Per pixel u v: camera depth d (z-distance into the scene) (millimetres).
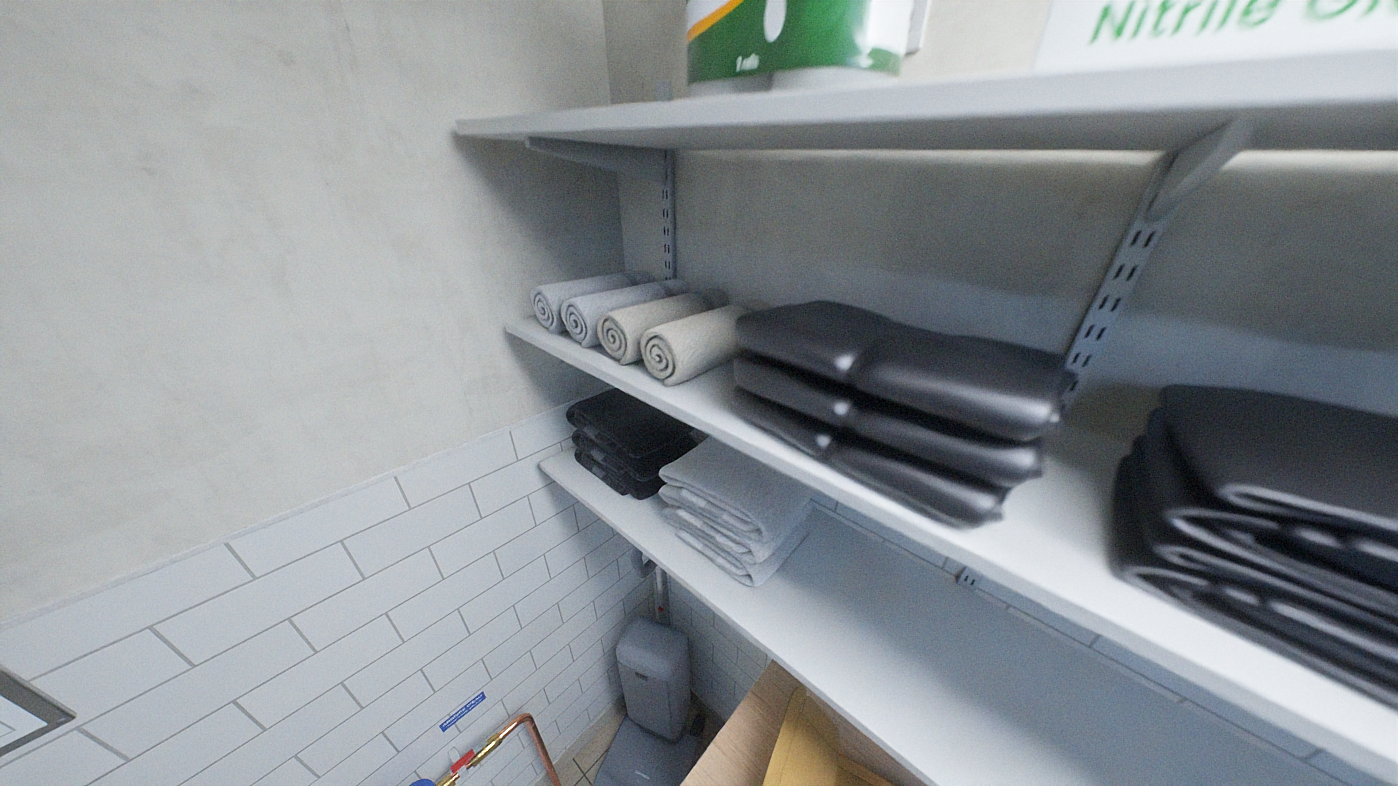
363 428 662
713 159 686
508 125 505
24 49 370
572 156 607
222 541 576
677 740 1453
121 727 565
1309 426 291
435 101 593
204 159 461
